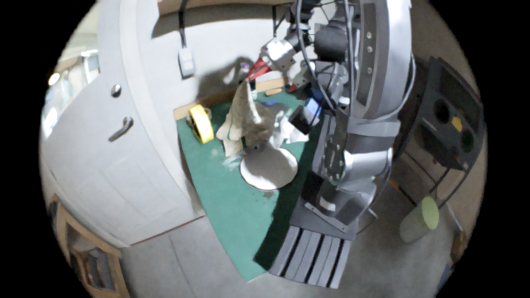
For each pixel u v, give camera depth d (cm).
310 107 26.6
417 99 72.9
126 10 15.0
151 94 48.0
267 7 48.5
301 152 42.9
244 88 37.3
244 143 39.8
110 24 14.1
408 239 69.5
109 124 40.0
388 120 11.6
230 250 24.4
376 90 10.0
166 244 91.5
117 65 29.8
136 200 68.9
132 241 80.7
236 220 29.2
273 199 32.7
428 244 56.3
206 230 105.6
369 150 14.1
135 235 80.3
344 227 21.8
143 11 21.9
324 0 54.3
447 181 73.9
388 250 75.5
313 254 20.5
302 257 19.9
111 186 52.4
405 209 98.7
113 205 57.4
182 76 52.3
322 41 18.8
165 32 35.4
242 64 54.9
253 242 25.7
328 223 23.2
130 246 79.9
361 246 86.4
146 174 66.9
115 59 27.5
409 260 57.5
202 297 63.1
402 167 139.3
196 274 77.1
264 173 37.6
